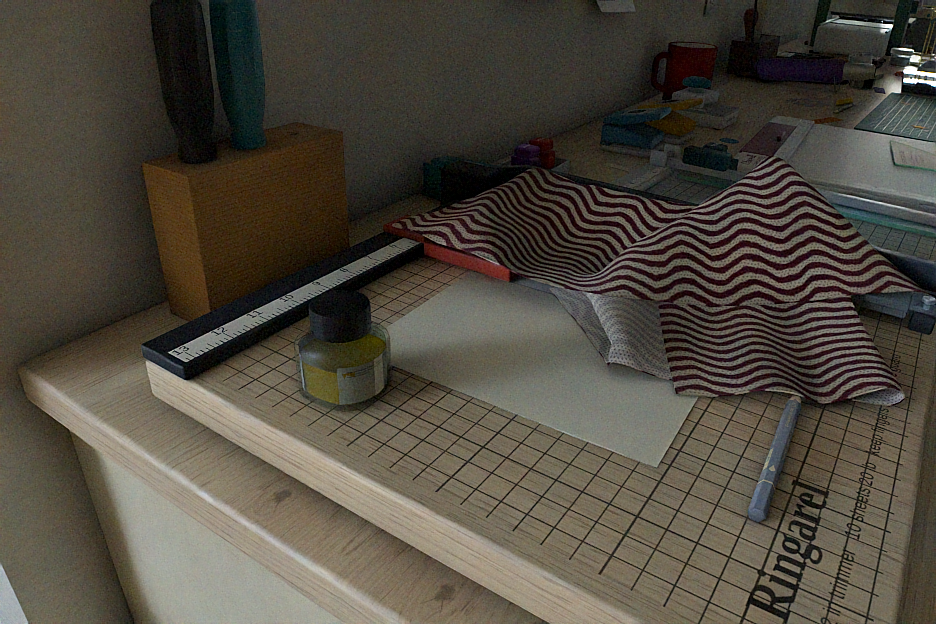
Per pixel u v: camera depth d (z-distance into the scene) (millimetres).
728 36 1538
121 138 451
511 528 277
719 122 1017
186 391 364
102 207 454
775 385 355
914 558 308
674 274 441
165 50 403
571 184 538
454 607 283
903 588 293
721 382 366
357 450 317
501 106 830
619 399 355
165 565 468
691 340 404
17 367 435
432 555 292
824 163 834
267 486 342
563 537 273
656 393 361
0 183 396
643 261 441
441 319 425
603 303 418
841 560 264
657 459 315
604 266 489
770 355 386
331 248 543
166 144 480
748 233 457
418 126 709
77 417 398
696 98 948
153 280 503
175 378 367
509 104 844
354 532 317
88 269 458
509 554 265
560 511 286
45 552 488
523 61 842
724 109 1042
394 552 308
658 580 255
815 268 445
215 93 501
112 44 427
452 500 290
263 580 383
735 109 1047
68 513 496
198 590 450
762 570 259
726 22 1496
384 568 300
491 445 322
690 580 255
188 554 434
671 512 286
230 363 377
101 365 433
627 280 432
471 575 282
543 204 527
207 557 417
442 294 455
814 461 316
